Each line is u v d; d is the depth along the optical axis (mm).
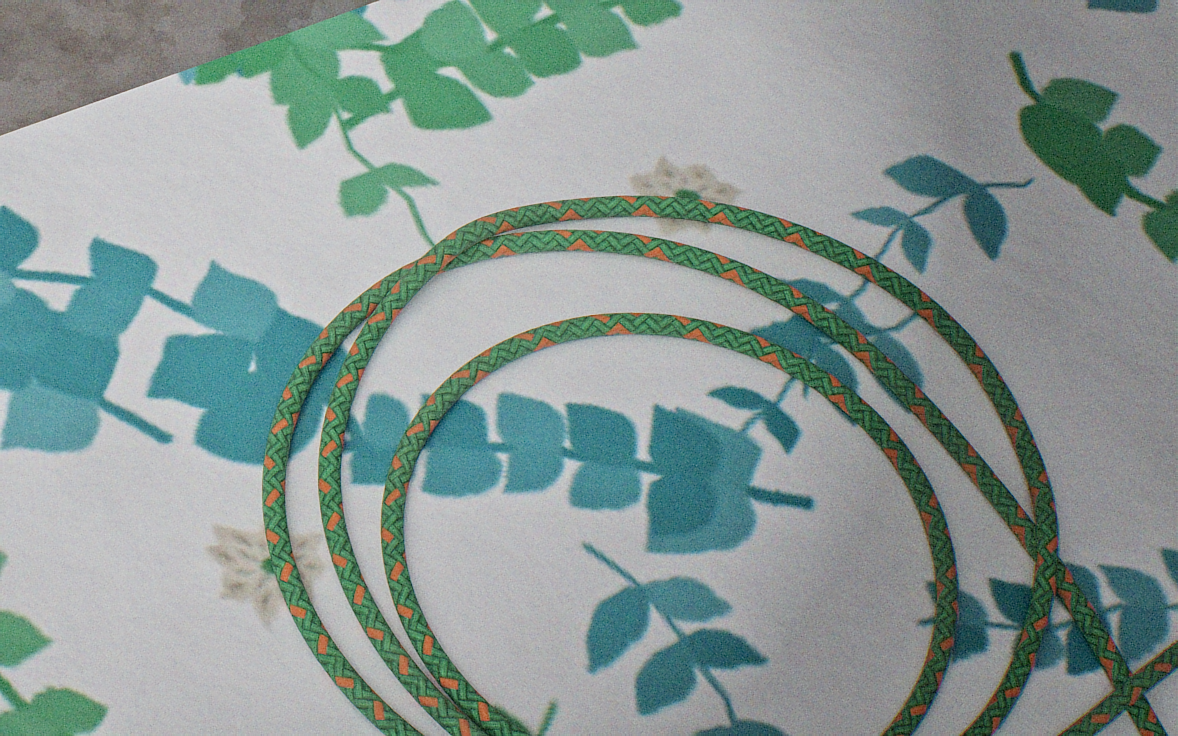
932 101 599
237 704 501
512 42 603
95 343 548
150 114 585
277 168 578
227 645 508
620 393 548
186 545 521
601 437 542
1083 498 535
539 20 608
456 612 516
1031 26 617
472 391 546
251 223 569
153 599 514
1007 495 532
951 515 534
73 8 603
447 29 604
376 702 498
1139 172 592
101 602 512
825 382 548
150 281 558
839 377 553
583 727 502
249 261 563
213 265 562
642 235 568
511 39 604
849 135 588
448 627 513
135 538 521
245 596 515
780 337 559
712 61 601
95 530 522
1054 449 542
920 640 517
